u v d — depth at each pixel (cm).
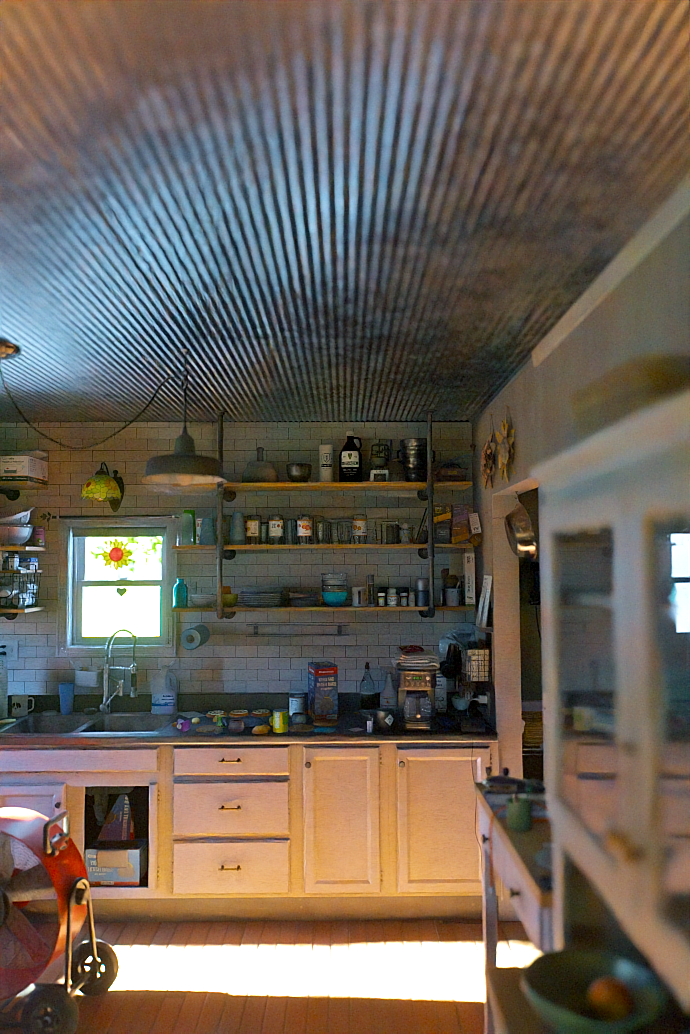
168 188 166.1
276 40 119.6
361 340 281.0
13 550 420.4
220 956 341.3
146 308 245.1
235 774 370.7
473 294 235.1
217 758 370.5
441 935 359.3
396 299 238.4
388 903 375.1
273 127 143.0
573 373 248.2
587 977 152.6
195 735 371.1
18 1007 295.1
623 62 125.9
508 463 339.6
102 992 309.0
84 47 120.9
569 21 115.7
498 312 250.2
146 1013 298.4
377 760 370.9
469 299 239.7
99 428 441.8
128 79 129.4
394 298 236.5
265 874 367.7
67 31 117.3
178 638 435.6
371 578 411.8
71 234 188.7
